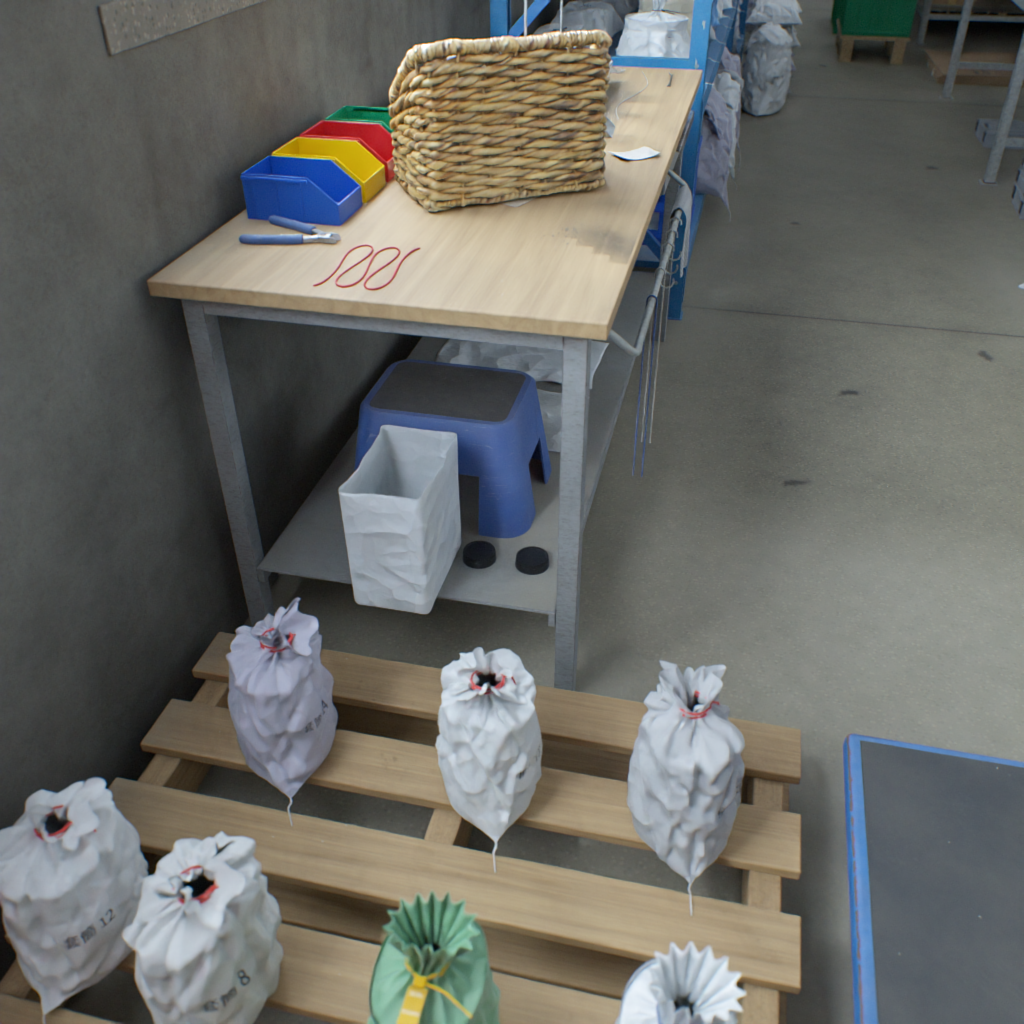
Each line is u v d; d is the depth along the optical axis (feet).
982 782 4.615
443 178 5.344
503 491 5.870
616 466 7.869
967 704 5.763
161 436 5.125
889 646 6.165
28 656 4.320
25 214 3.944
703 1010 3.112
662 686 4.387
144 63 4.569
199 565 5.694
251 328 5.932
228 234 5.201
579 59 5.251
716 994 3.102
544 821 4.605
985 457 7.948
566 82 5.298
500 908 4.240
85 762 4.846
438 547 5.433
